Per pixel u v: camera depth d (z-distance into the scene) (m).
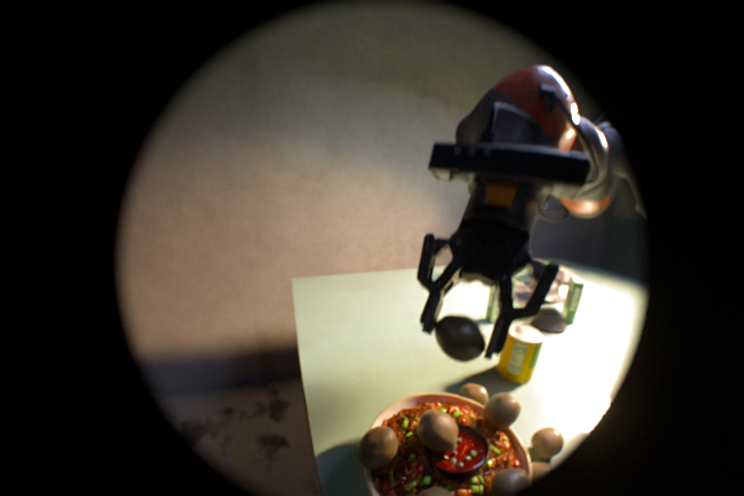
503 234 0.231
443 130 1.495
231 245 1.204
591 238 2.548
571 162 0.152
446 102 1.453
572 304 0.681
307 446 1.058
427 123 1.443
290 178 1.235
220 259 1.199
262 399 1.318
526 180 0.169
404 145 1.424
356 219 1.429
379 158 1.388
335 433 0.338
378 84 1.272
